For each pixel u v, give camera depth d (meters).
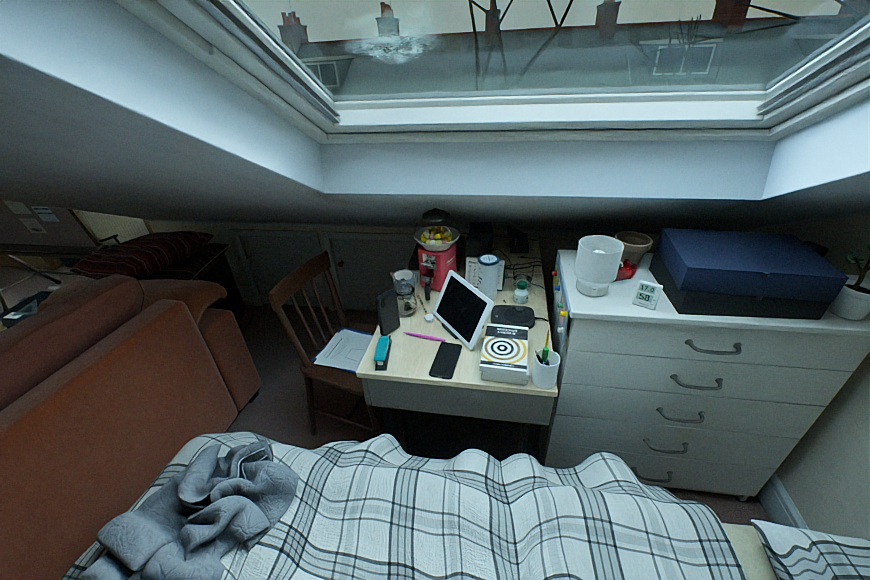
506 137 1.097
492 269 1.353
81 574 0.856
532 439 1.227
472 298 1.212
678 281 1.034
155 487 1.017
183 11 0.616
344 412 1.930
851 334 0.972
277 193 1.325
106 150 0.849
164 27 0.629
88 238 2.409
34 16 0.469
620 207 1.294
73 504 1.151
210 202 1.614
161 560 0.803
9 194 1.601
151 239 1.993
